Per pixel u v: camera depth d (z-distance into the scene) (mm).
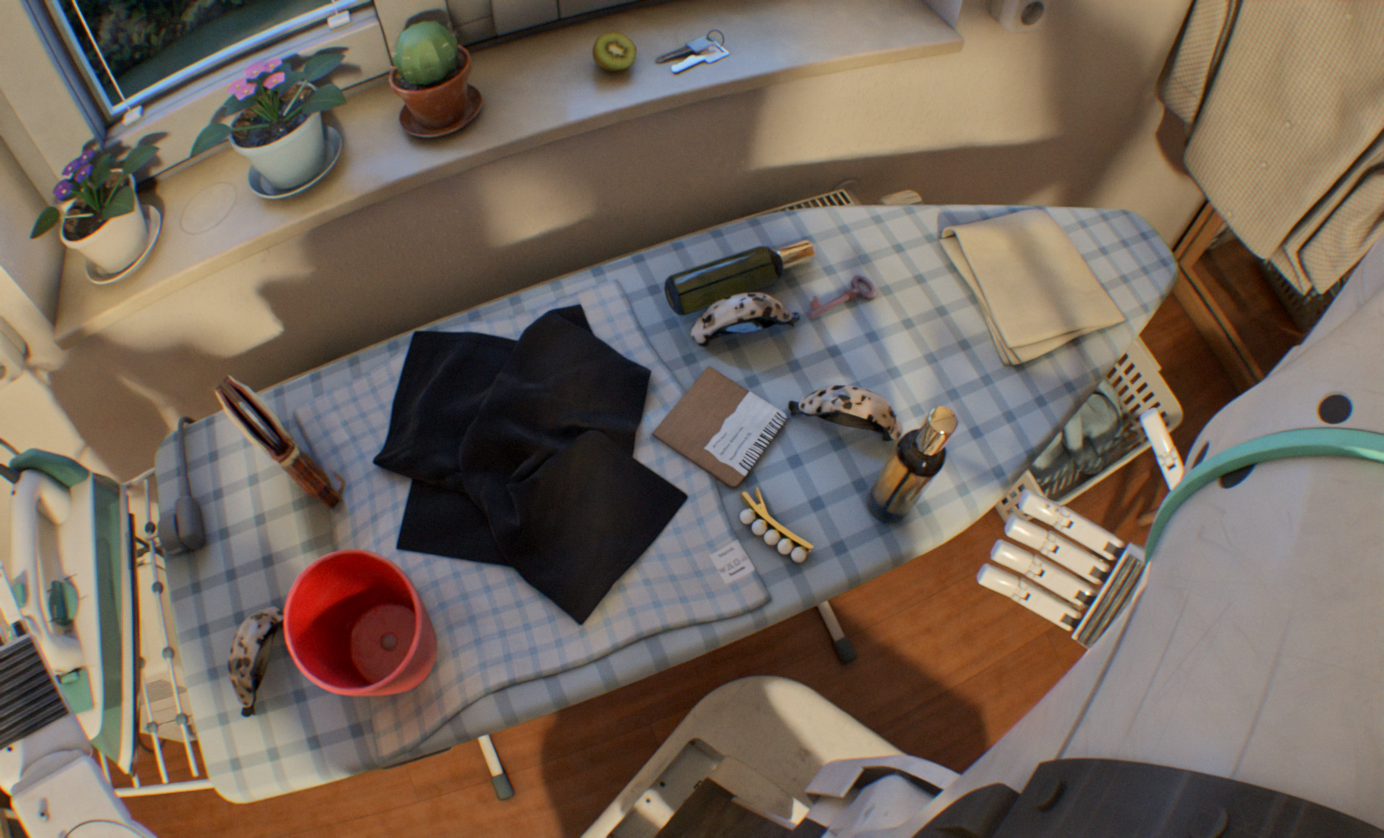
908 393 686
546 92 744
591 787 1314
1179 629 101
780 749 1001
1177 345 1756
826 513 635
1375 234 689
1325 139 737
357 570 539
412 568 612
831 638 1443
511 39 792
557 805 1297
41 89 515
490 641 585
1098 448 1526
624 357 686
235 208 685
